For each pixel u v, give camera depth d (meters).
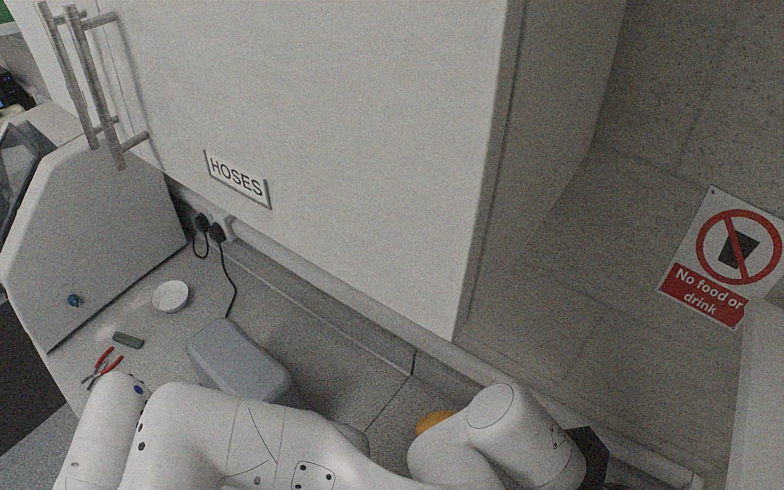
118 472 0.332
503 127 0.186
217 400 0.345
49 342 0.963
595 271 0.557
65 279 0.952
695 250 0.441
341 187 0.256
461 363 0.834
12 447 1.578
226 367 0.778
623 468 0.733
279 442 0.336
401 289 0.279
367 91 0.201
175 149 0.371
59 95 0.558
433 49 0.167
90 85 0.316
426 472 0.380
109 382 0.386
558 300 0.628
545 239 0.581
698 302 0.471
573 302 0.612
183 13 0.249
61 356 0.981
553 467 0.387
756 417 0.288
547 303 0.645
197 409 0.328
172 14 0.256
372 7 0.171
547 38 0.184
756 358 0.330
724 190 0.384
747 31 0.292
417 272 0.259
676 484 0.644
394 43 0.176
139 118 0.388
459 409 0.939
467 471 0.355
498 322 0.740
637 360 0.591
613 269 0.537
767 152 0.333
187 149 0.355
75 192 0.892
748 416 0.289
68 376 0.940
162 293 1.147
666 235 0.461
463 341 0.833
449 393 0.945
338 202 0.266
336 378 0.993
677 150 0.398
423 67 0.175
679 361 0.540
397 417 0.925
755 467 0.258
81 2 0.334
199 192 0.389
